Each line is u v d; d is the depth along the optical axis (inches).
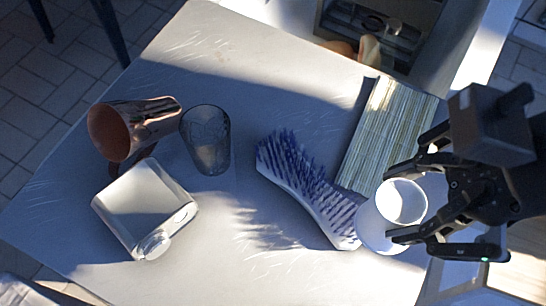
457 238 45.52
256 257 21.63
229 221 22.41
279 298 20.78
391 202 14.58
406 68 39.67
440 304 36.39
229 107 25.56
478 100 8.64
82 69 65.73
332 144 24.72
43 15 64.20
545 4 67.48
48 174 23.17
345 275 21.40
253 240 22.01
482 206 11.58
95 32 69.14
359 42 41.52
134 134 19.60
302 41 28.12
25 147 59.37
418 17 34.24
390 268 21.65
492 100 8.82
